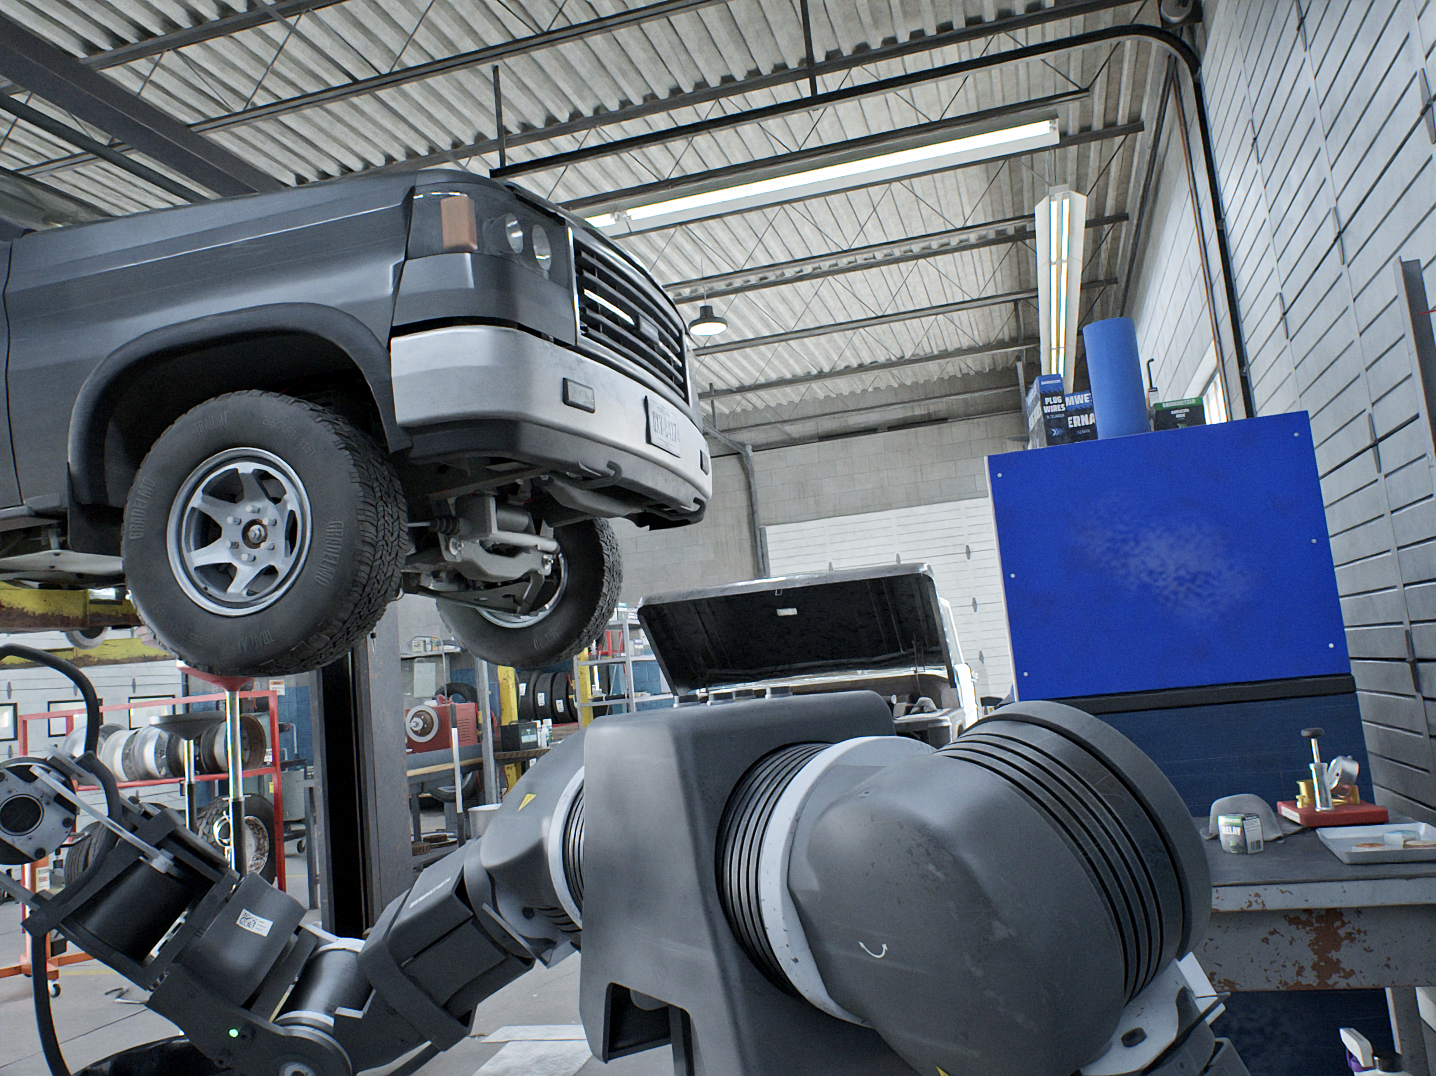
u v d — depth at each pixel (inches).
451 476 140.98
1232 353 219.68
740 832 17.12
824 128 283.34
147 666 523.33
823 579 291.00
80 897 25.20
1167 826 14.13
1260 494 98.03
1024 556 102.76
